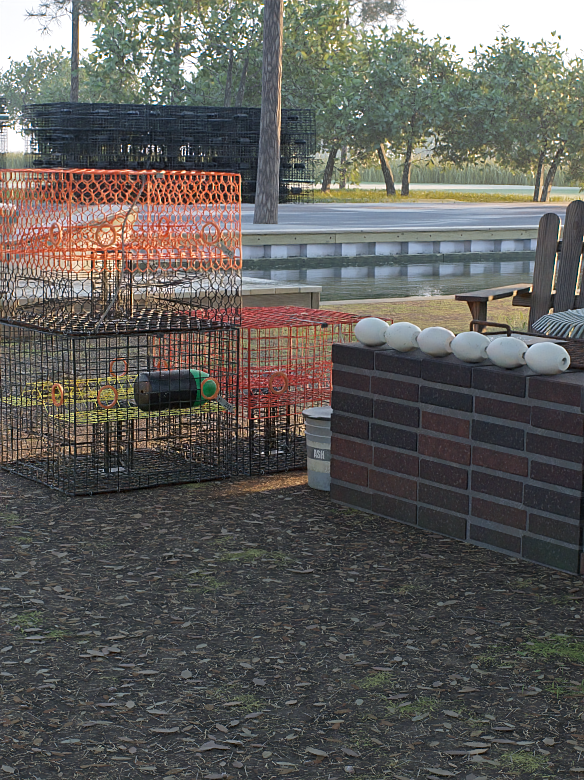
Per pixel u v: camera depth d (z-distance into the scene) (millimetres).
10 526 4692
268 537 4599
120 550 4423
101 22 36118
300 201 36857
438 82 40330
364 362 4897
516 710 3175
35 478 5342
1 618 3758
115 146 32742
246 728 3046
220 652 3522
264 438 5814
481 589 4070
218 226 5262
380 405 4843
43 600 3915
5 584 4057
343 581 4129
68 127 31960
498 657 3513
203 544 4505
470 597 3994
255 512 4922
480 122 40152
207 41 34227
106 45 35678
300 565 4286
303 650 3544
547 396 4259
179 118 32997
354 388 4950
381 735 3027
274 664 3443
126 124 33897
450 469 4599
